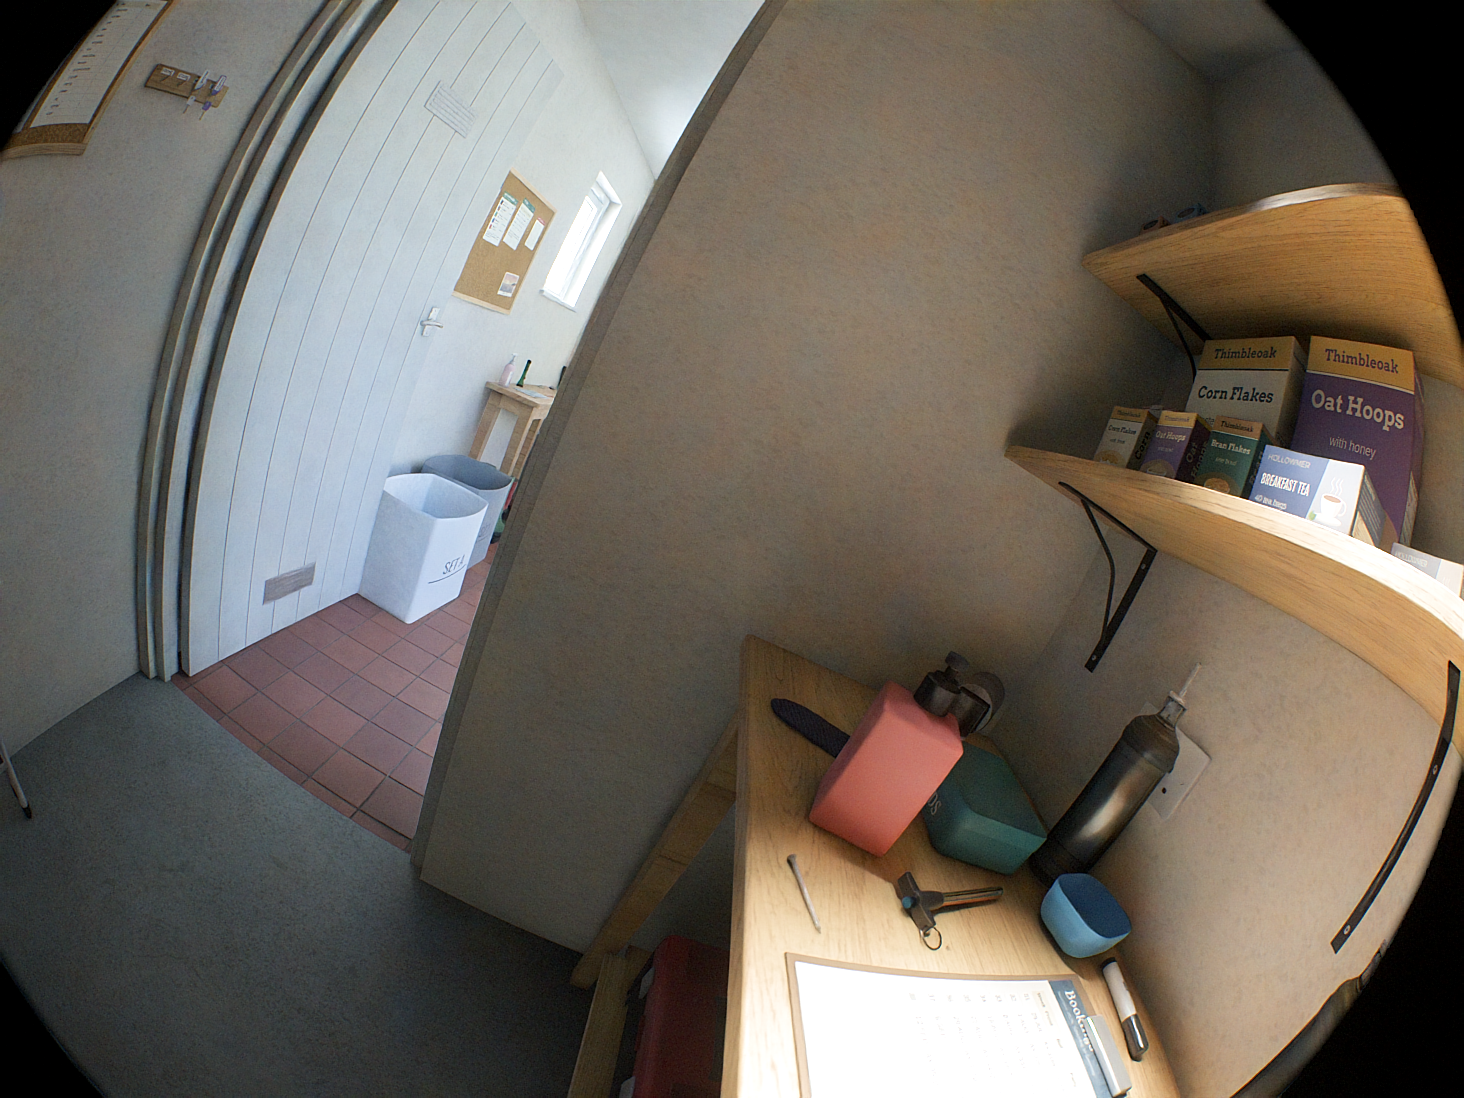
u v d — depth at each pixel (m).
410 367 1.688
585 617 0.880
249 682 1.299
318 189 0.920
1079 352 0.713
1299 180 0.304
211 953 0.599
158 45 0.272
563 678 0.910
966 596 0.822
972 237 0.690
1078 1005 0.301
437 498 2.292
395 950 0.877
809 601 0.844
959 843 0.477
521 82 1.304
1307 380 0.314
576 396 0.828
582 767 0.951
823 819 0.461
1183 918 0.336
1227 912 0.283
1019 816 0.494
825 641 0.858
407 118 1.022
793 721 0.625
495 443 3.242
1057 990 0.319
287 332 1.088
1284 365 0.355
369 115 0.905
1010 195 0.663
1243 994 0.190
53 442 0.577
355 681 1.567
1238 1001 0.190
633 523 0.837
